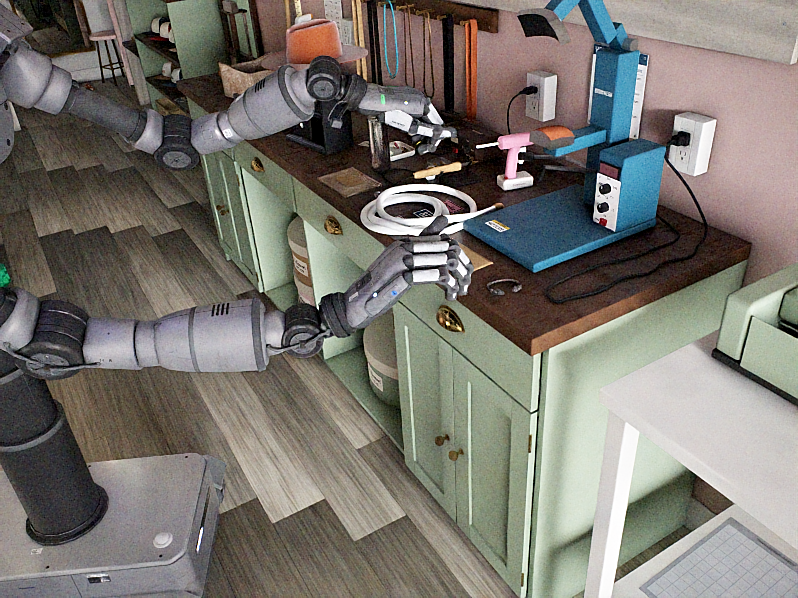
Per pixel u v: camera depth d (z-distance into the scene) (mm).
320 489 2196
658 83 1581
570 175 1874
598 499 1302
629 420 1120
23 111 6193
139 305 3224
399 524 2059
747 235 1508
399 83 2592
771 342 1089
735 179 1489
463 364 1578
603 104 1501
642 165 1460
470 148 1962
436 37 2286
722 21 1376
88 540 1737
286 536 2050
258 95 1720
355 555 1977
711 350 1226
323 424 2451
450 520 2059
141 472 1924
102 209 4207
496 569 1791
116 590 1706
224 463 2138
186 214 4062
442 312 1551
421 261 1268
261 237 2923
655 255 1482
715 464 1003
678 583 1483
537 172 1907
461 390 1631
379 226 1650
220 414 2533
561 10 1317
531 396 1368
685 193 1615
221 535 2069
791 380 1080
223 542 2046
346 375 2505
